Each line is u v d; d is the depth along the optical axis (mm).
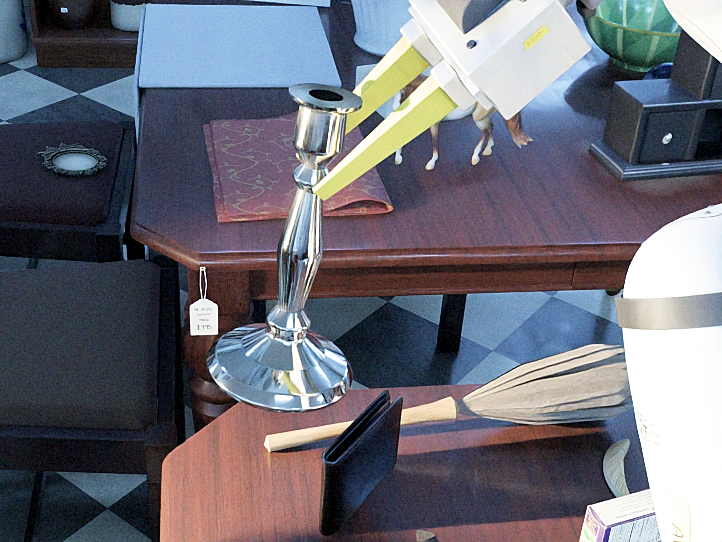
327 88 657
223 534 886
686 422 479
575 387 998
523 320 2509
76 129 2166
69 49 3623
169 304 1706
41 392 1453
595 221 1398
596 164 1548
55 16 3638
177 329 1873
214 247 1280
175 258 1288
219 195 1385
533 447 1005
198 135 1545
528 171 1514
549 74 604
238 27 1925
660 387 487
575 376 1002
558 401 999
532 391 998
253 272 1387
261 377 696
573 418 1014
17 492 1927
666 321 476
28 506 1899
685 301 468
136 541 1845
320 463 968
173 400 1539
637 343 498
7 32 3603
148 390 1482
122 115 3353
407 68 664
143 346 1560
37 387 1460
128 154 2155
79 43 3604
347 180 652
